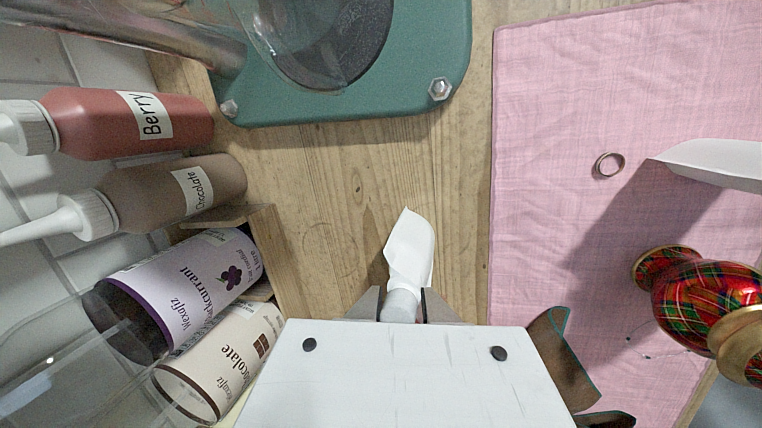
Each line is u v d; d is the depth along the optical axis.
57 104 0.156
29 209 0.176
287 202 0.282
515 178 0.205
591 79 0.166
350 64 0.180
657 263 0.188
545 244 0.220
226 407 0.222
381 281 0.289
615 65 0.159
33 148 0.149
